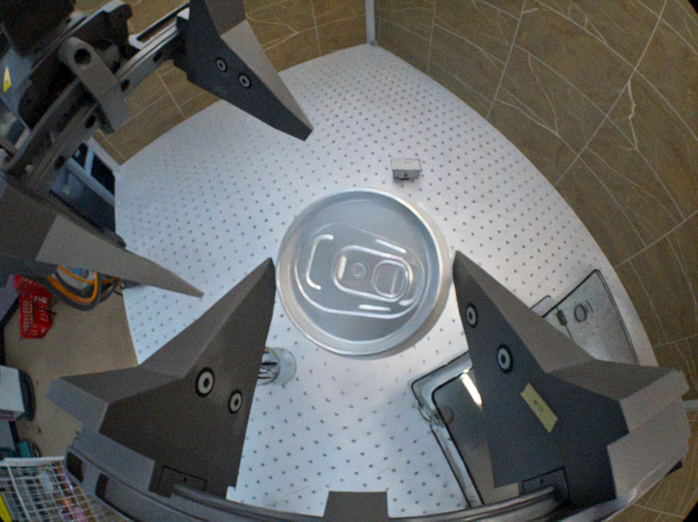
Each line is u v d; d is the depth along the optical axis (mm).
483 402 73
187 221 522
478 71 489
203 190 548
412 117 580
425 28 526
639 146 240
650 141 214
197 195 545
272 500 316
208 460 56
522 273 424
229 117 640
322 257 91
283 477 333
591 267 411
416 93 616
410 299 86
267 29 564
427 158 529
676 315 244
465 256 89
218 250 488
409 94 615
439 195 494
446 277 91
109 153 578
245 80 92
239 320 76
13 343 1221
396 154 538
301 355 408
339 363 399
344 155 549
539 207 469
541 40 301
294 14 558
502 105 493
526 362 52
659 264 275
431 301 82
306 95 641
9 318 1312
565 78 311
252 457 348
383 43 707
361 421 363
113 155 592
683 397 205
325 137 572
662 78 131
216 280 466
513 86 433
